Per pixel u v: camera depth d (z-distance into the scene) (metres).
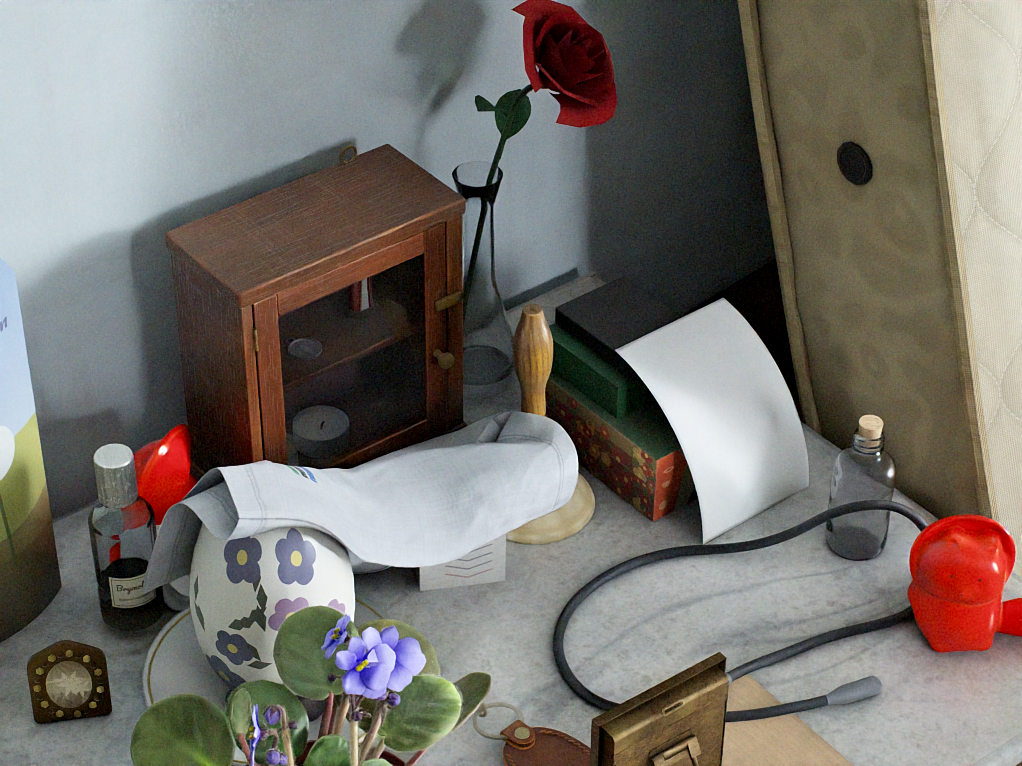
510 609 1.465
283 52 1.483
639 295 1.566
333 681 1.205
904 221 1.469
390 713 1.212
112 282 1.488
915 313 1.498
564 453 1.464
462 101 1.608
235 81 1.470
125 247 1.480
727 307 1.550
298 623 1.216
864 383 1.562
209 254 1.430
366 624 1.233
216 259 1.425
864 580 1.489
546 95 1.659
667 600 1.473
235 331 1.425
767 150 1.540
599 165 1.733
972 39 1.398
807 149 1.513
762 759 1.360
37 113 1.385
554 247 1.747
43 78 1.376
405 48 1.549
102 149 1.430
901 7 1.392
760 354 1.536
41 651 1.363
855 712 1.397
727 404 1.513
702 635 1.448
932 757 1.369
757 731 1.378
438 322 1.526
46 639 1.441
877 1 1.403
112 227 1.465
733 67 1.776
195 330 1.472
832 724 1.389
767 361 1.536
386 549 1.371
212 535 1.323
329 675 1.206
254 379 1.443
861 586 1.484
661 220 1.812
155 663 1.402
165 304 1.526
